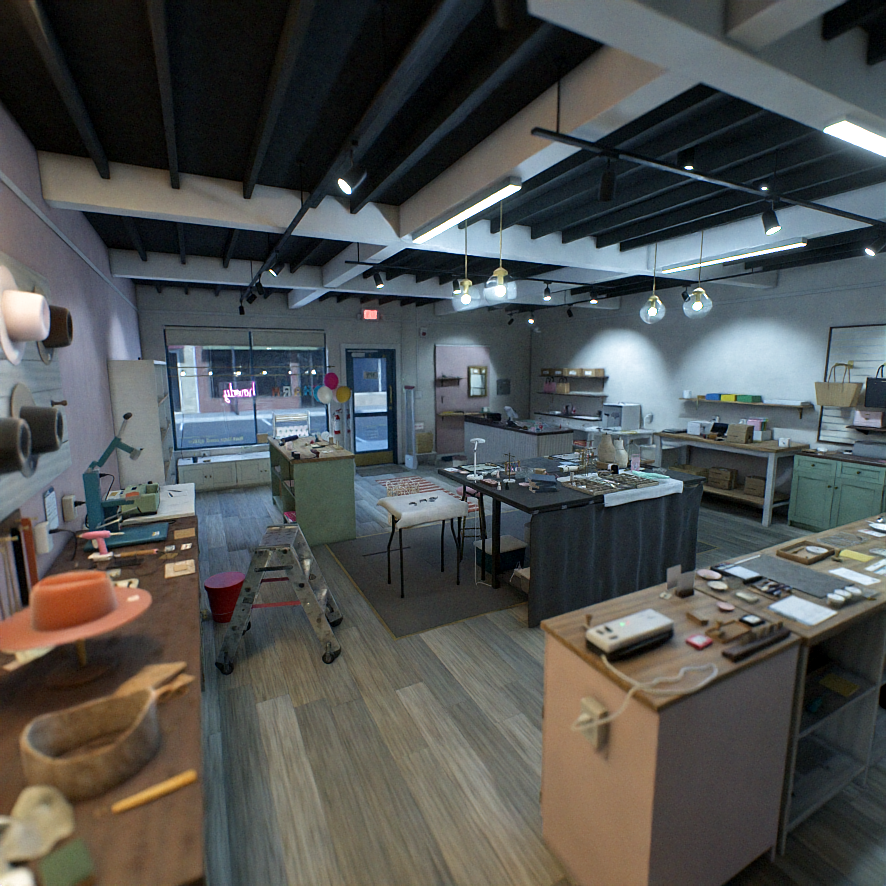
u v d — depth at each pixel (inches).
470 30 65.90
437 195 117.01
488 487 145.50
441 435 365.00
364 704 102.94
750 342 238.84
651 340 290.26
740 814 63.66
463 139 97.71
